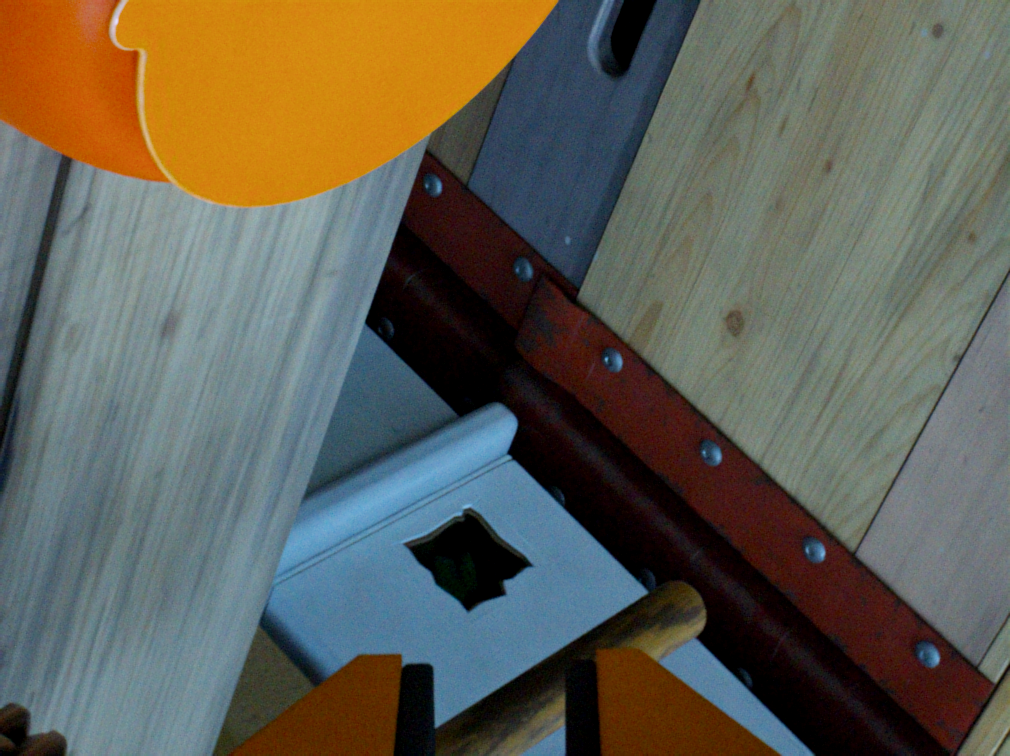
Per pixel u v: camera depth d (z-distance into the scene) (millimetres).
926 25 1422
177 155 326
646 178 1607
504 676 1516
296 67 335
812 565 1584
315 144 351
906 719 1594
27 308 423
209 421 492
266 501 534
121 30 300
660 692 144
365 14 340
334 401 528
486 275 1739
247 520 532
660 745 138
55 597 489
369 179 479
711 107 1553
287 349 498
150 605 523
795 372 1559
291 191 354
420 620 1530
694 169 1576
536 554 1611
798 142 1510
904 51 1437
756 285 1563
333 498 1548
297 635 1509
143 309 446
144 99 313
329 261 488
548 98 1657
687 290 1607
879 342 1505
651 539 1683
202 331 467
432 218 1764
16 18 311
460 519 1619
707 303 1597
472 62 371
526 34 378
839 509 1562
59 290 422
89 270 425
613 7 1610
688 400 1631
